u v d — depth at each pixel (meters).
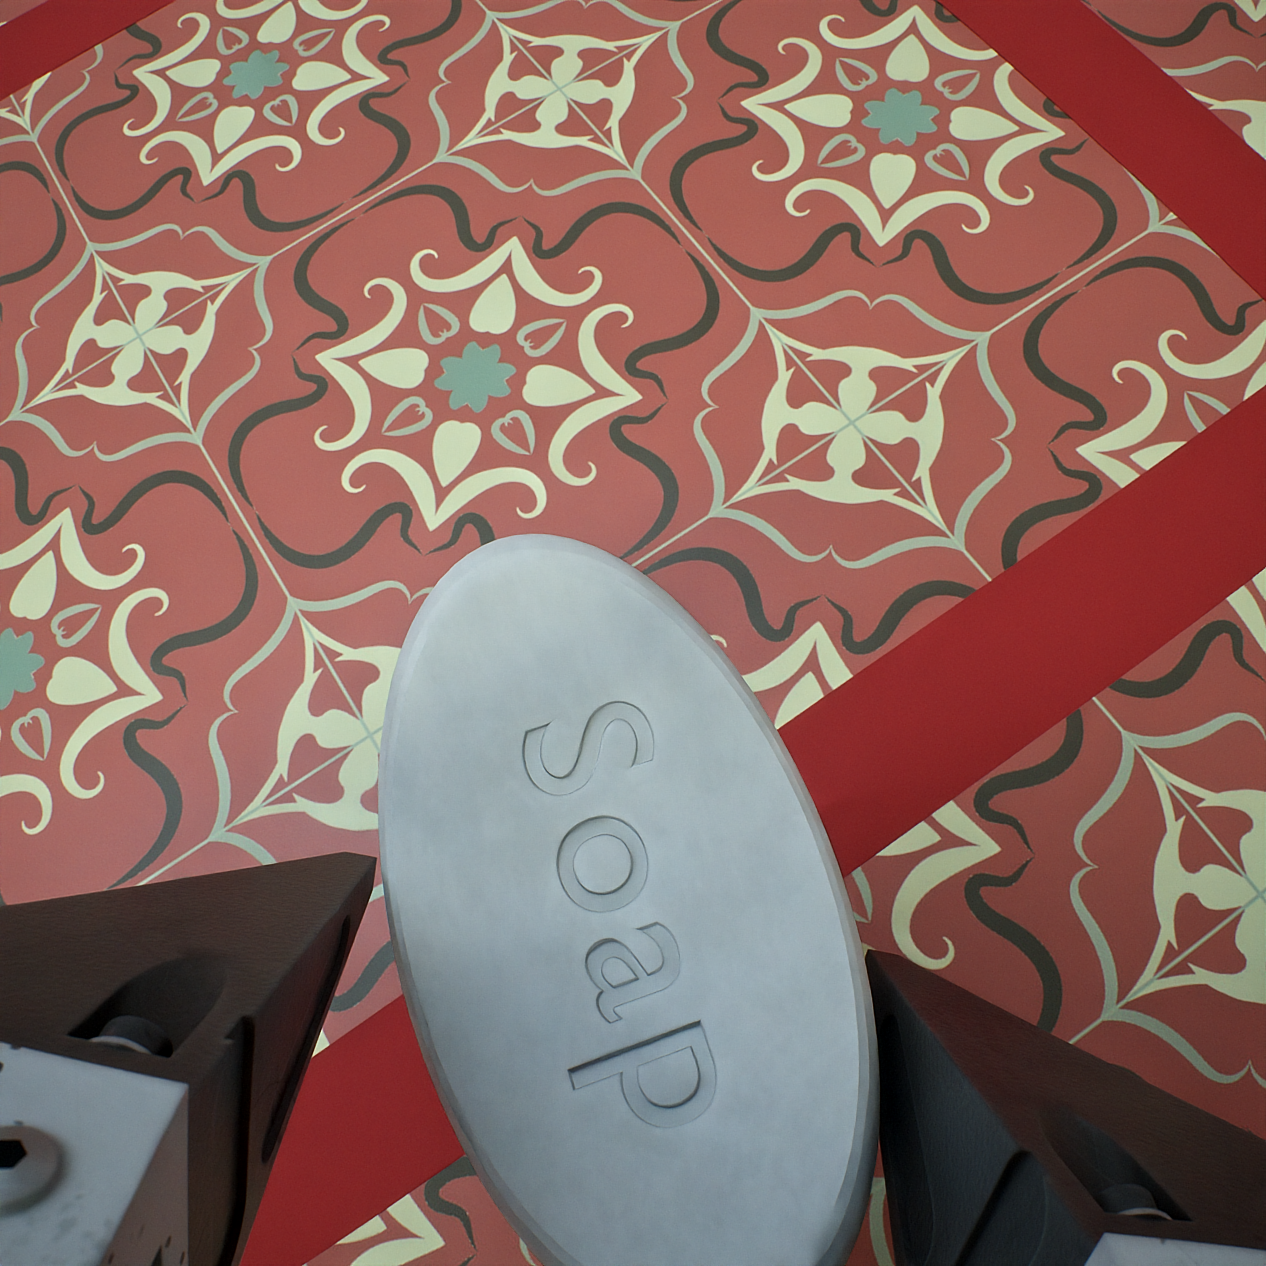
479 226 0.287
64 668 0.255
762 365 0.264
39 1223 0.059
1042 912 0.215
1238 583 0.234
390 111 0.305
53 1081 0.068
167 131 0.312
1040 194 0.273
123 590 0.261
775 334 0.267
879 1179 0.202
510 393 0.269
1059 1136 0.097
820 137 0.286
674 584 0.247
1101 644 0.232
